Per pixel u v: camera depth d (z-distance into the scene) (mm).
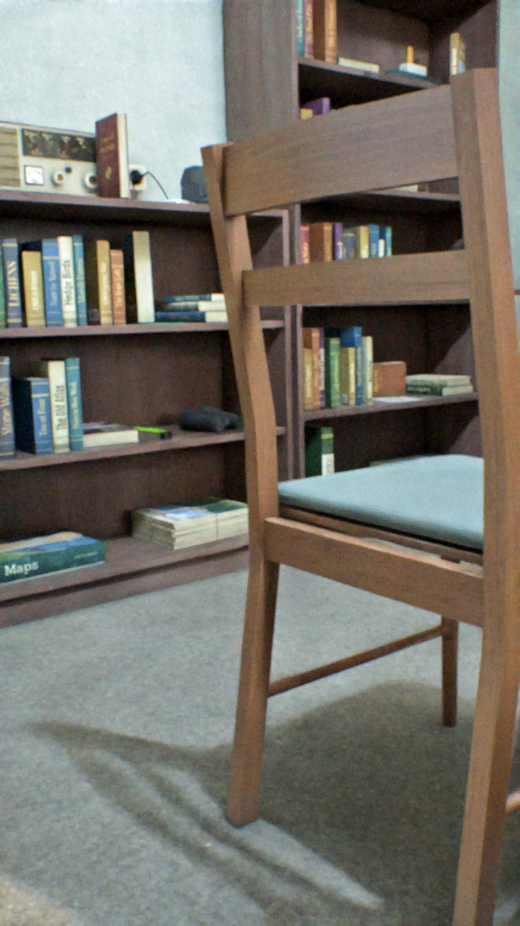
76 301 2042
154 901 1047
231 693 1618
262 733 1197
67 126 2285
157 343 2483
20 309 1959
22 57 2194
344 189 884
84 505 2397
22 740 1456
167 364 2510
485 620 879
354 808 1233
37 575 2060
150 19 2398
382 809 1229
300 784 1299
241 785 1184
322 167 901
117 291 2104
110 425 2273
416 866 1101
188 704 1576
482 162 768
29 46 2202
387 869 1096
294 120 2343
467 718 1496
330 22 2442
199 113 2524
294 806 1242
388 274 887
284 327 2377
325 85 2574
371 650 1331
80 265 2032
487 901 893
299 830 1184
